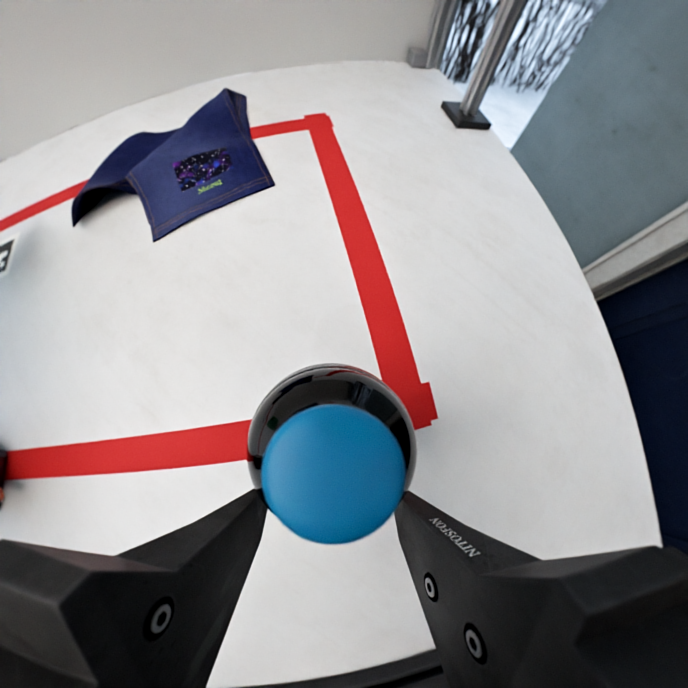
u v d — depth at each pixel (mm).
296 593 165
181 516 178
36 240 245
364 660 149
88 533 167
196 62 296
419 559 65
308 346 216
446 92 332
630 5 263
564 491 186
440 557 55
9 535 157
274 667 145
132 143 268
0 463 167
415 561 68
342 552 175
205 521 63
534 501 185
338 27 293
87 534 167
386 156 277
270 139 283
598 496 184
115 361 208
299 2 251
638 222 420
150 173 241
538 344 222
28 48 191
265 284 230
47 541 161
